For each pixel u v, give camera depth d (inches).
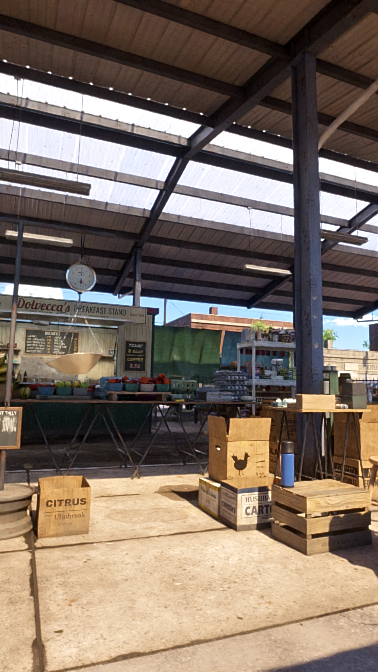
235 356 492.26
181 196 389.04
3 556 82.43
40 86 258.55
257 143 314.80
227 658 52.42
